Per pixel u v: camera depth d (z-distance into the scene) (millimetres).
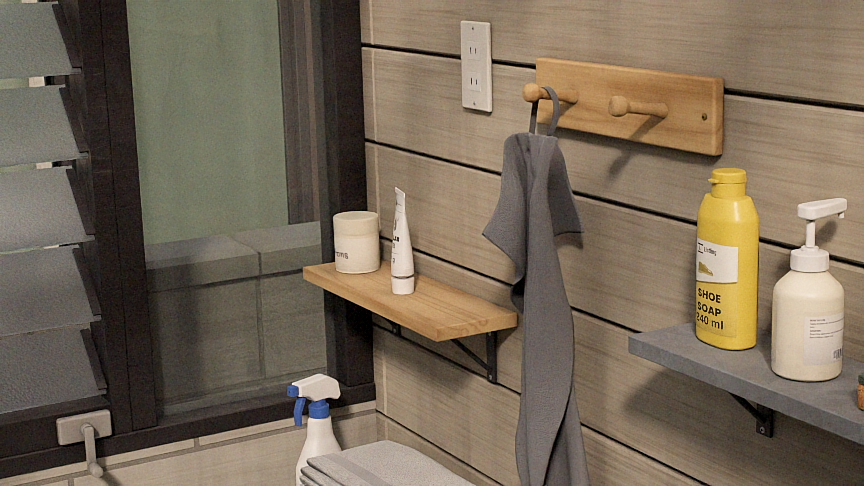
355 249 2157
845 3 1345
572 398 1762
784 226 1456
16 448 2065
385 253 2255
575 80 1714
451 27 1984
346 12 2206
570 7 1732
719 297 1425
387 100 2180
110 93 2042
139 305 2121
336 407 2318
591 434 1817
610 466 1787
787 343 1327
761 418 1509
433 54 2067
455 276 2068
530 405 1748
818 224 1414
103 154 2053
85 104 2033
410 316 1926
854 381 1328
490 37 1894
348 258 2162
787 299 1319
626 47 1646
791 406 1293
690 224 1596
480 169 1990
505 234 1715
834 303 1313
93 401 2139
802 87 1408
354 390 2329
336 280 2131
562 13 1748
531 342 1728
